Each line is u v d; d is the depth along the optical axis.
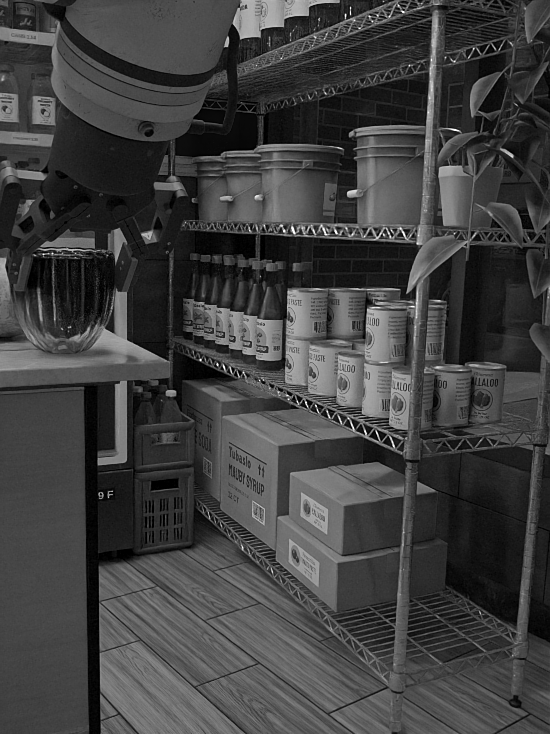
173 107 0.495
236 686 1.824
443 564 1.968
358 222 1.779
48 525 0.664
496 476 2.178
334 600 1.848
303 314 1.984
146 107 0.486
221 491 2.479
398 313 1.659
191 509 2.569
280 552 2.098
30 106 2.319
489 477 2.197
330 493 1.916
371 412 1.699
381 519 1.892
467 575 2.282
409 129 1.643
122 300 2.321
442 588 1.979
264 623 2.119
